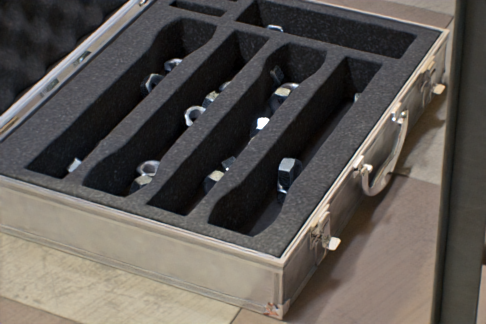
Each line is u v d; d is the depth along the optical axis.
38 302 1.181
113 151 1.259
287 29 1.488
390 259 1.223
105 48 1.409
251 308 1.168
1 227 1.255
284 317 1.163
